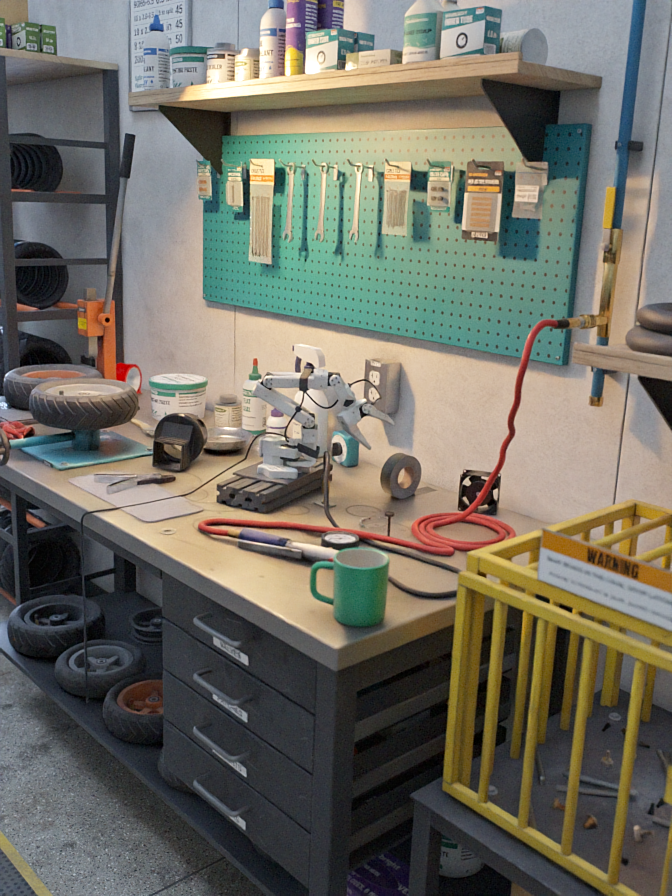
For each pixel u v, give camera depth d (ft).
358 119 7.006
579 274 5.779
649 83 5.272
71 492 6.422
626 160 5.305
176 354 9.334
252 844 6.420
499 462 5.734
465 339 6.442
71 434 7.323
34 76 10.175
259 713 5.105
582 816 4.662
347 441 7.219
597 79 5.453
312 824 4.867
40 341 10.103
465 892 6.053
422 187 6.541
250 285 8.165
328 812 4.748
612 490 5.817
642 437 5.612
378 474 7.129
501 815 4.519
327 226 7.324
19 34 9.123
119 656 8.656
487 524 6.040
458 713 4.648
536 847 4.369
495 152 6.039
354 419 6.347
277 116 7.689
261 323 8.233
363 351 7.314
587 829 4.566
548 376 6.055
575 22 5.561
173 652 5.719
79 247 10.528
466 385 6.581
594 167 5.601
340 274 7.289
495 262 6.161
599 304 5.704
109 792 8.012
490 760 4.551
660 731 5.450
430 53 5.533
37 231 11.257
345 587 4.532
